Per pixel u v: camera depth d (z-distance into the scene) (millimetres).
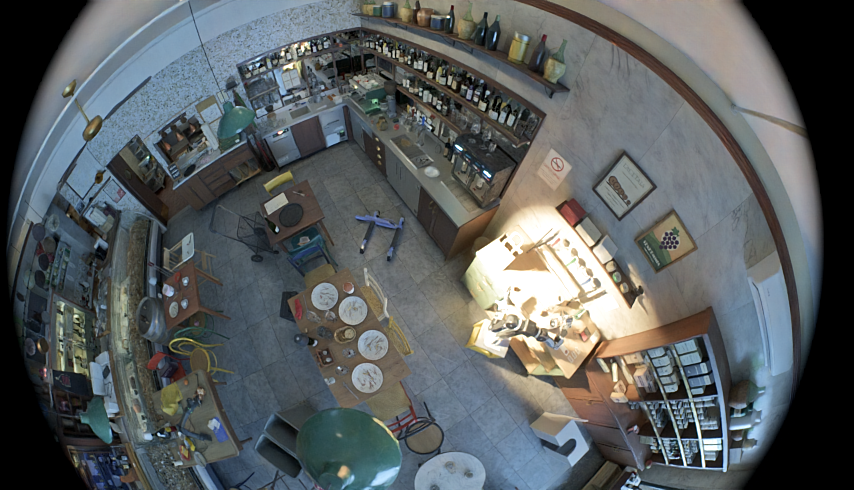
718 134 374
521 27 1133
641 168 1000
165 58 1130
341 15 2433
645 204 1080
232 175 3343
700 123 469
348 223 3373
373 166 3945
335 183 3724
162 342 1688
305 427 505
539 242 2289
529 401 2328
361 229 3338
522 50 1165
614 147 1125
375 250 3198
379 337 1959
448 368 2534
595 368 1718
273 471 1641
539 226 2189
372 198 3610
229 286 2762
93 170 1037
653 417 1059
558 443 1590
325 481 323
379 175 3848
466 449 2043
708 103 353
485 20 1224
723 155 397
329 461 393
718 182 492
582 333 1886
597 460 1743
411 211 3534
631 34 540
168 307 1786
